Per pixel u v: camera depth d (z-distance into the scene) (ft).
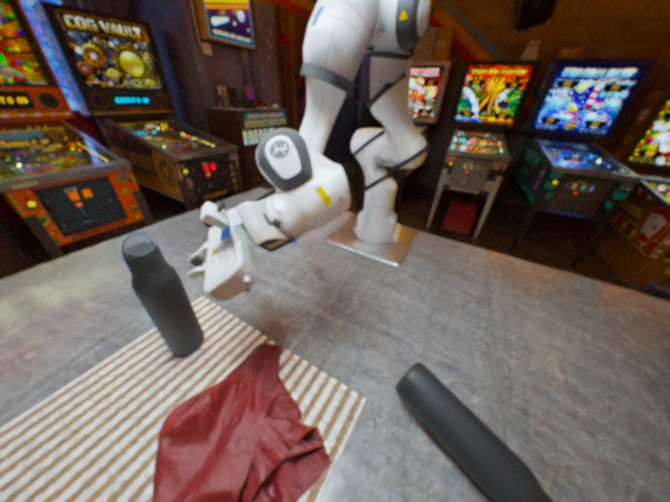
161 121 7.879
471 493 1.090
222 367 1.546
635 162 7.859
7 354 1.559
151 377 1.470
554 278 2.517
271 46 9.358
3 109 5.306
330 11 1.196
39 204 4.102
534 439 1.278
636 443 1.270
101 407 1.315
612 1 7.936
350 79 1.401
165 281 1.290
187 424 1.168
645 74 6.948
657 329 1.964
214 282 1.114
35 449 1.141
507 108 9.176
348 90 1.399
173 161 5.665
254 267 1.211
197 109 8.472
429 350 1.729
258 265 1.281
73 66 5.964
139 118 7.483
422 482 1.118
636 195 7.317
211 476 1.028
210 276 1.161
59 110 6.028
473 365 1.640
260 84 9.509
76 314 1.870
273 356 1.611
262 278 2.338
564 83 7.787
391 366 1.614
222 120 8.003
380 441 1.252
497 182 7.635
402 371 1.586
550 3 7.957
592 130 8.022
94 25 6.030
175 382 1.452
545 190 6.705
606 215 6.360
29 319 1.807
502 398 1.458
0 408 1.291
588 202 6.384
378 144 2.369
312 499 1.047
